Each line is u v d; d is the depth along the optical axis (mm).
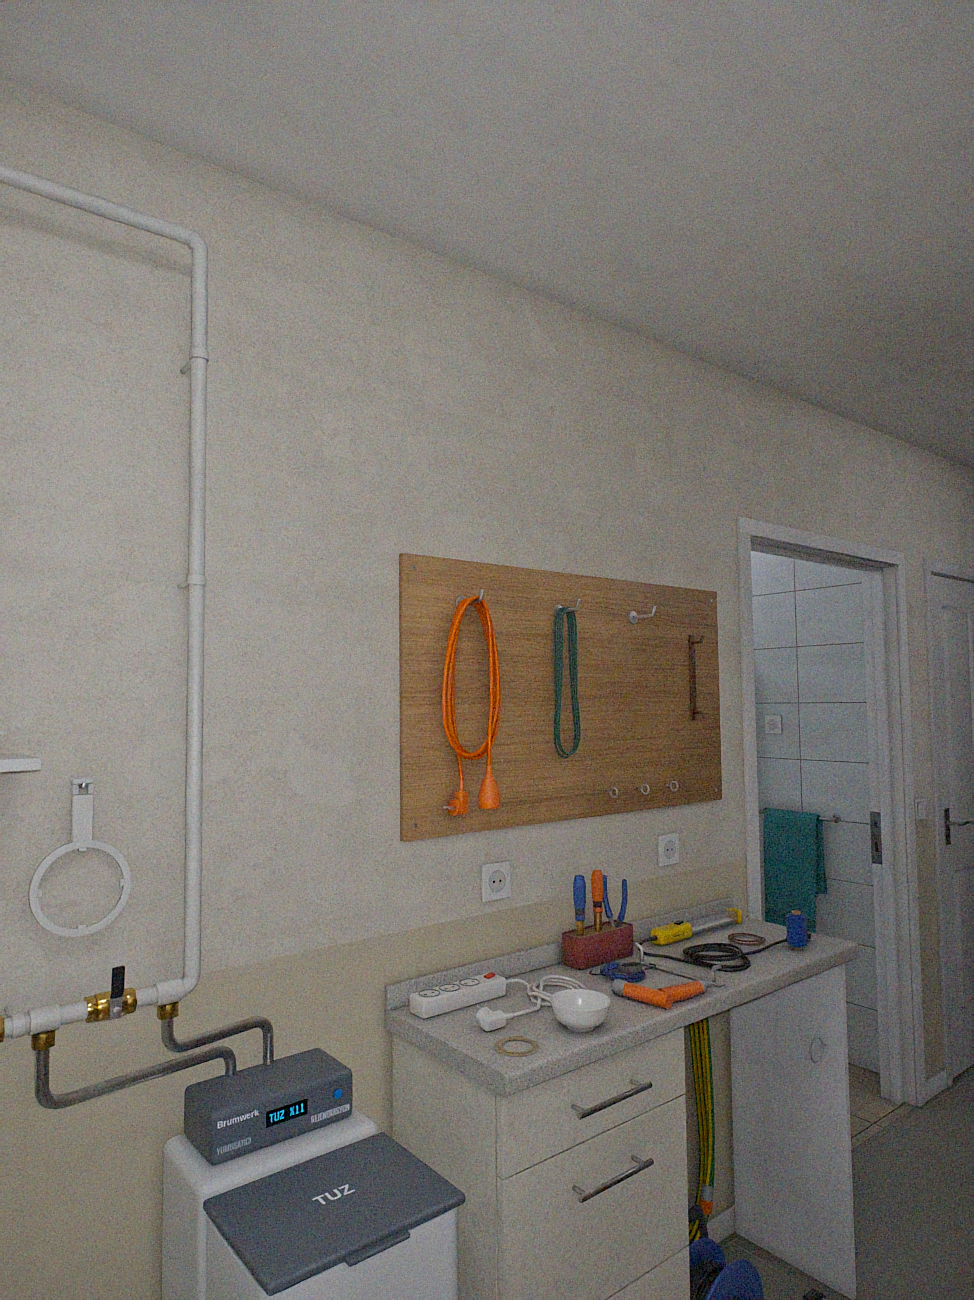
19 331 1360
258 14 1240
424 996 1679
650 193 1687
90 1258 1353
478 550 1938
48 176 1400
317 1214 1207
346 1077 1459
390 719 1764
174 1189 1343
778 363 2547
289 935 1597
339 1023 1652
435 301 1898
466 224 1791
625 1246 1596
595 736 2126
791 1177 2247
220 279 1580
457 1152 1523
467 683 1879
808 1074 2218
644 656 2261
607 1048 1562
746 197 1704
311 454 1681
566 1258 1501
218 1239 1192
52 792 1355
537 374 2087
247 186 1625
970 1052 3425
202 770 1414
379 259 1809
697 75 1370
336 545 1705
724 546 2542
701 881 2387
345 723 1697
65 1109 1342
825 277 2030
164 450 1497
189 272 1543
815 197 1706
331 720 1677
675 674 2340
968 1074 3364
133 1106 1406
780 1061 2283
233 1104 1342
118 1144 1388
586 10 1239
